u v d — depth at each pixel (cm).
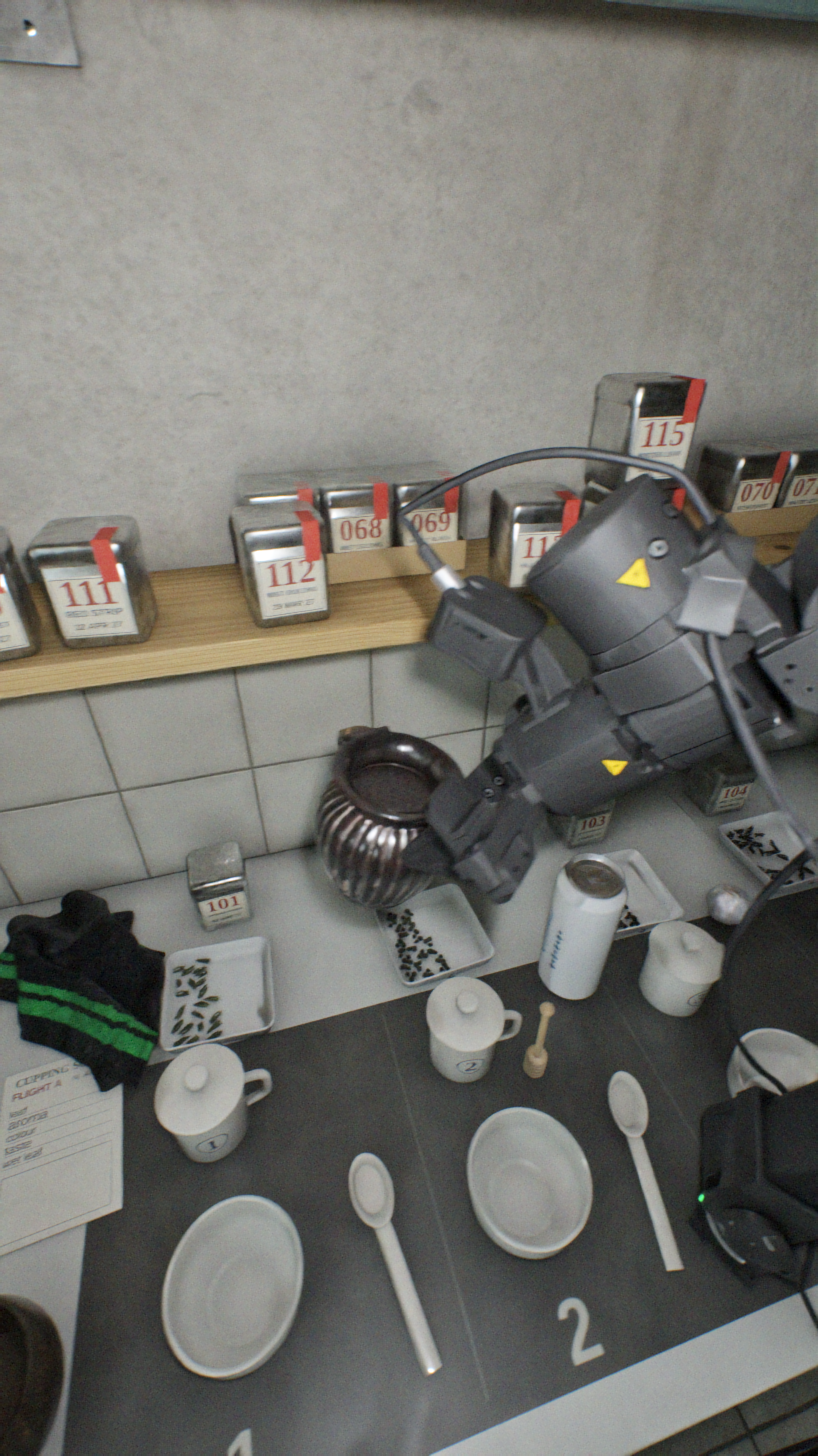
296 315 50.6
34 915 75.1
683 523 23.3
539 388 59.2
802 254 58.9
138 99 41.6
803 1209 39.1
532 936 72.5
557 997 66.4
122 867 77.3
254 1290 46.7
